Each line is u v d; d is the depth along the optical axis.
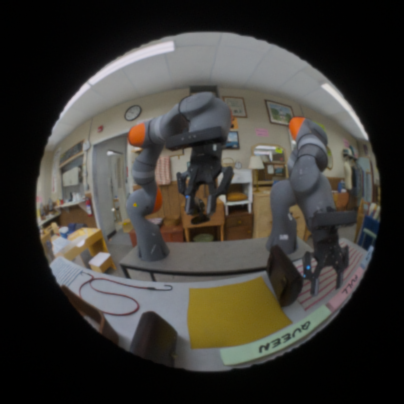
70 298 0.109
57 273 0.201
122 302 0.292
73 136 1.669
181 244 1.036
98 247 1.620
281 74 1.117
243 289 0.386
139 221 0.767
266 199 1.720
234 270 0.687
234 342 0.176
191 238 2.274
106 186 2.575
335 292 0.197
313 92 1.244
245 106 1.942
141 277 1.395
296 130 0.450
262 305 0.296
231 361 0.083
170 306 0.320
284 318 0.216
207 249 0.942
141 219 0.775
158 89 1.671
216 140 0.254
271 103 1.960
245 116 1.978
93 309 0.140
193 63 1.094
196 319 0.272
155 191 0.782
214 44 0.638
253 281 0.417
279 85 1.488
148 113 1.860
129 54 0.392
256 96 1.929
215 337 0.202
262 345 0.117
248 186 1.890
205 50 0.786
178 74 1.338
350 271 0.229
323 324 0.086
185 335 0.209
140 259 0.793
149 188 0.741
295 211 1.791
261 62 0.942
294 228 0.740
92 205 2.027
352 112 0.686
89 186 1.962
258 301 0.317
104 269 1.225
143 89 1.531
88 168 1.898
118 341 0.093
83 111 1.210
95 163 1.993
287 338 0.108
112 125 1.814
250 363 0.069
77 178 3.156
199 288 0.411
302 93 1.478
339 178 2.357
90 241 1.274
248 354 0.098
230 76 1.472
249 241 0.999
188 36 0.371
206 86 1.585
